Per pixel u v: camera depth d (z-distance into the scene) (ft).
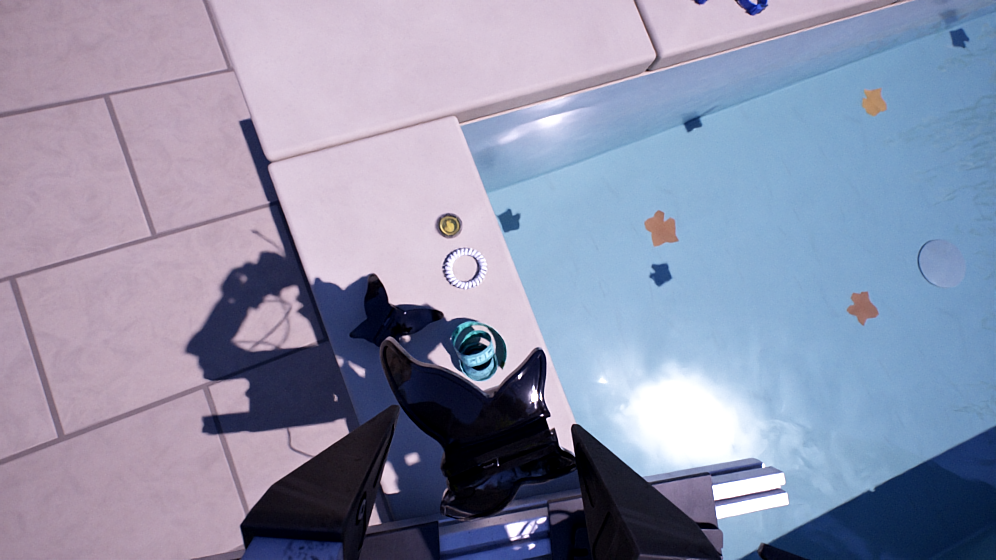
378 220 1.275
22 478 2.340
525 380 0.423
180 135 2.759
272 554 0.257
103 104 2.695
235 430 2.580
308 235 1.226
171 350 2.572
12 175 2.535
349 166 1.280
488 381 1.275
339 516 0.277
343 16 1.345
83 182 2.606
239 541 2.507
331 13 1.338
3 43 2.623
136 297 2.575
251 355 2.660
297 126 1.264
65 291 2.505
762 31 1.742
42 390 2.416
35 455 2.366
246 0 1.287
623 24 1.570
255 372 2.649
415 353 1.242
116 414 2.468
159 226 2.654
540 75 1.465
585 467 0.421
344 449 0.359
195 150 2.765
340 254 1.238
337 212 1.253
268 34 1.286
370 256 1.255
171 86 2.792
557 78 1.479
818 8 1.792
